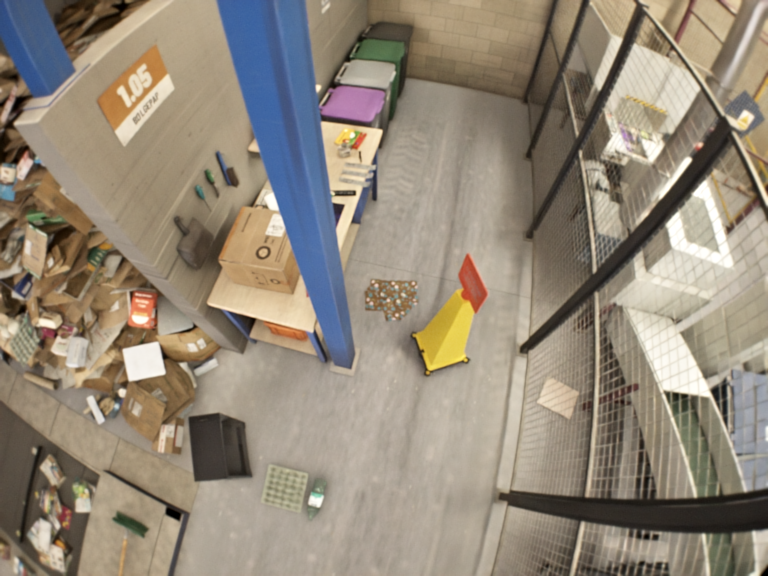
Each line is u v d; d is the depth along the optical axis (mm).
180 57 1405
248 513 2343
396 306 3129
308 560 2188
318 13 2690
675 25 2768
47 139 894
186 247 1821
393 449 2585
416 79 4751
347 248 3173
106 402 2576
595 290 1822
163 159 1530
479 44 4037
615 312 2611
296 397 2774
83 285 2271
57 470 2322
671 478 1437
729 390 1721
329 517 2347
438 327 2424
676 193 1149
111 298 2541
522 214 3599
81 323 2458
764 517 394
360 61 3425
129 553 2006
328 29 3009
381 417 2700
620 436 2535
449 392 2783
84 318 2484
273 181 1064
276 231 2093
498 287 3209
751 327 1628
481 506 2361
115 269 2336
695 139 1450
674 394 1991
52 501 2145
